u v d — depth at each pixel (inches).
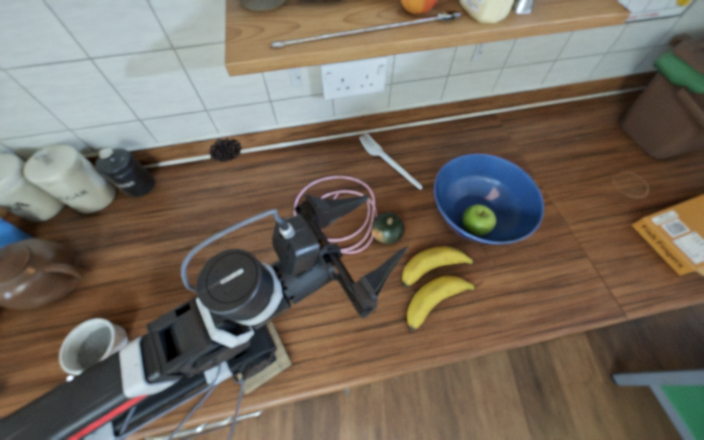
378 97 30.62
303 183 30.28
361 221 28.02
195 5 20.69
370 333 23.04
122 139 28.60
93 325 22.33
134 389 11.73
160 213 28.62
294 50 16.50
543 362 53.79
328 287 24.88
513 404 50.61
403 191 29.70
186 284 11.27
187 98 26.41
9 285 21.09
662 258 25.95
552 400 50.86
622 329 56.50
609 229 27.40
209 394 21.09
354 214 28.41
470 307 23.98
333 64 25.26
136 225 27.98
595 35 29.63
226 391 21.17
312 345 22.64
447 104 32.85
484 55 28.95
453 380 52.47
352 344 22.66
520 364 53.65
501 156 31.88
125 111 26.25
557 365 53.53
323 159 31.86
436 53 27.70
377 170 31.05
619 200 28.98
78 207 27.70
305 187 29.80
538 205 25.29
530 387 51.85
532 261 25.90
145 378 11.93
